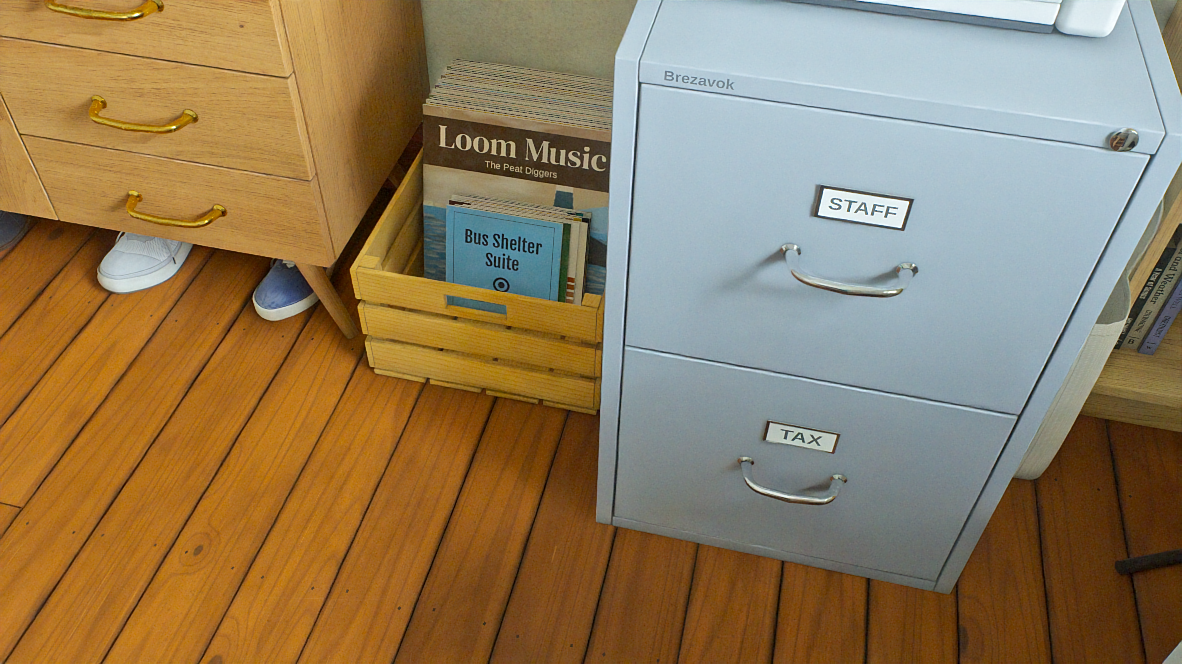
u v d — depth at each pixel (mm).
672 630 1263
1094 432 1498
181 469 1419
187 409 1495
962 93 832
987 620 1280
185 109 1270
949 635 1265
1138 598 1307
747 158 904
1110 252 887
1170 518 1394
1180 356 1488
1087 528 1380
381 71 1472
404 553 1332
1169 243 1362
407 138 1625
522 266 1565
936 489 1163
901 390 1064
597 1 1531
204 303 1652
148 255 1656
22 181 1437
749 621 1273
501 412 1503
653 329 1084
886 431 1113
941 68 859
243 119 1261
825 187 904
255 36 1168
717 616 1277
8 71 1294
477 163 1536
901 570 1289
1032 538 1367
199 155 1322
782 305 1018
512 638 1250
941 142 849
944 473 1141
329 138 1340
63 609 1266
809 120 863
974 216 893
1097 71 860
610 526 1367
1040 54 878
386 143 1540
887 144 862
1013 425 1064
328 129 1332
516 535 1354
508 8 1574
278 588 1292
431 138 1532
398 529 1357
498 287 1592
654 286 1039
